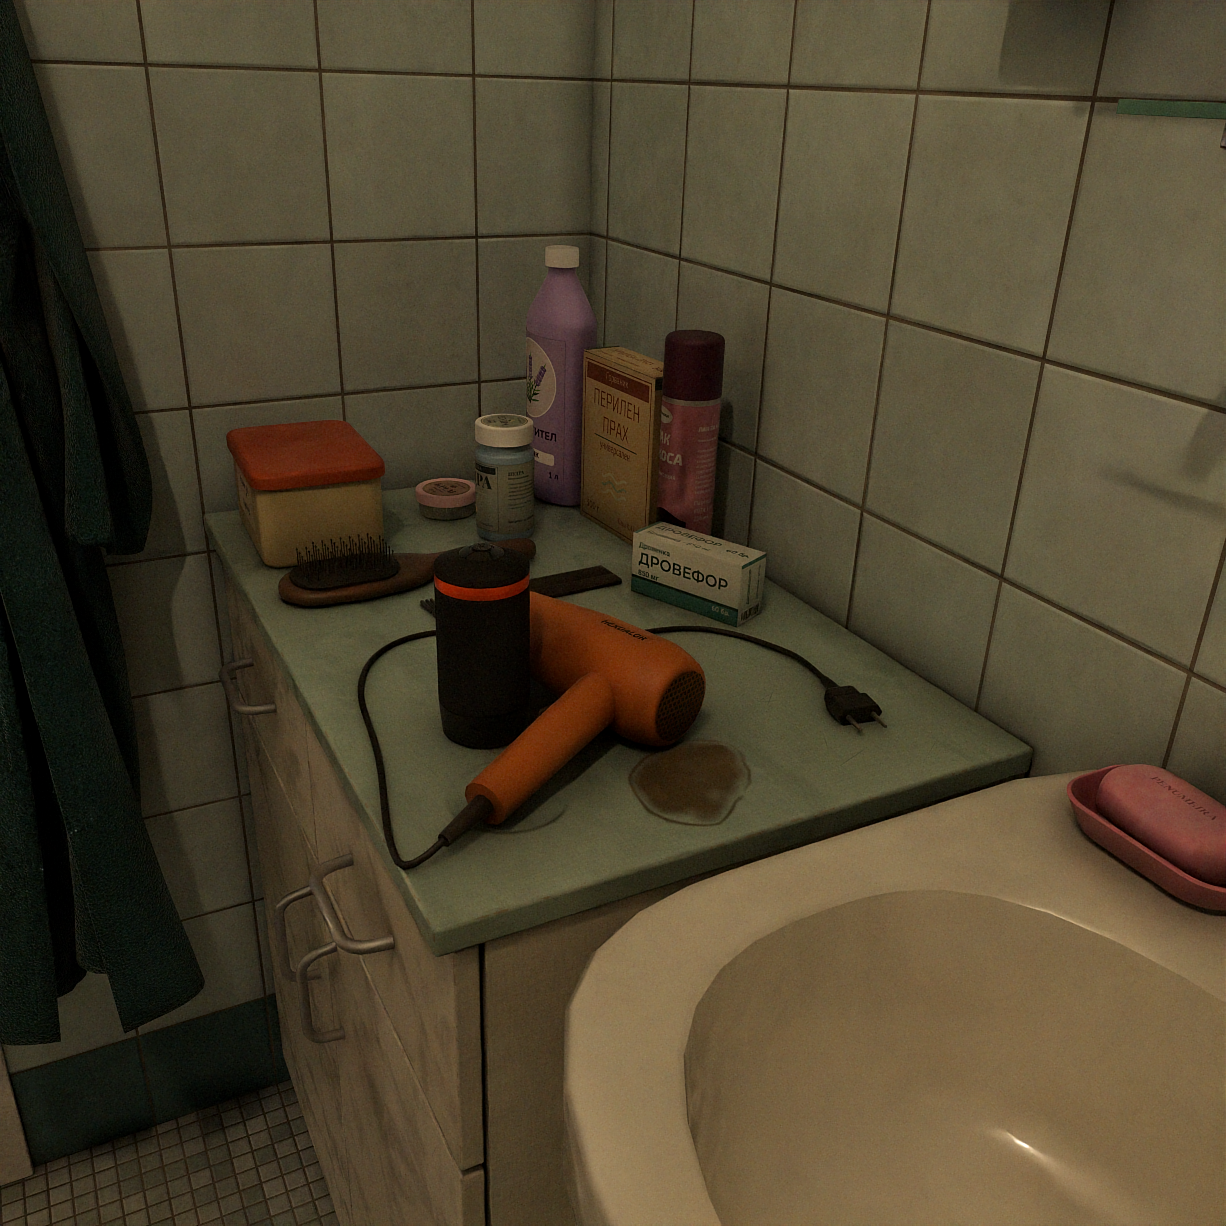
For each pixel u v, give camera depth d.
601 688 0.734
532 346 1.139
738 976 0.564
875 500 0.888
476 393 1.242
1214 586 0.642
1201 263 0.615
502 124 1.141
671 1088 0.481
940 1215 0.588
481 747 0.752
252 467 0.986
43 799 1.051
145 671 1.193
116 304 1.044
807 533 0.974
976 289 0.760
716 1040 0.555
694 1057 0.525
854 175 0.845
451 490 1.143
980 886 0.610
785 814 0.697
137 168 1.009
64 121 0.971
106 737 1.015
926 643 0.864
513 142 1.154
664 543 0.952
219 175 1.042
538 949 0.639
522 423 1.055
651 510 1.051
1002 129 0.718
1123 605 0.699
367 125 1.083
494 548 0.722
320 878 0.794
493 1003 0.640
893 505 0.870
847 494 0.917
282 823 1.095
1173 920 0.588
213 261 1.068
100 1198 1.337
